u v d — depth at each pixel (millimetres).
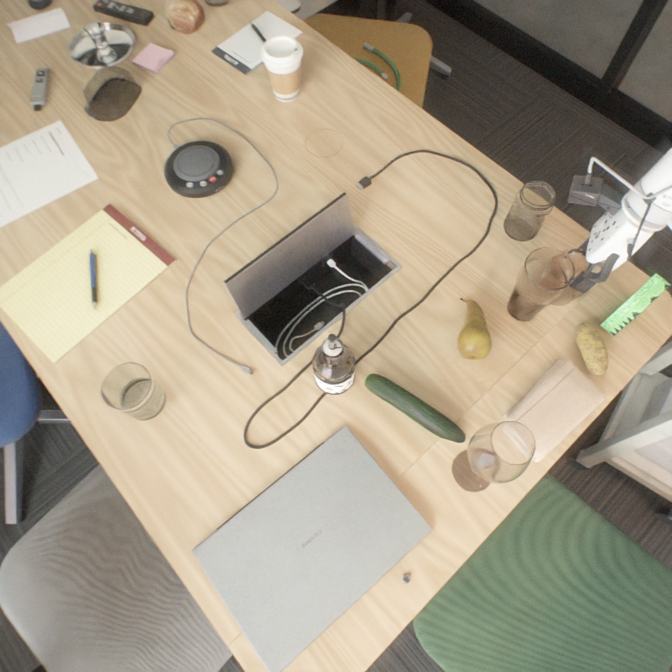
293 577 778
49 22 1349
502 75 2285
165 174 1095
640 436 1195
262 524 810
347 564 785
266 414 902
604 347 910
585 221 1952
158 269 1023
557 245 1038
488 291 997
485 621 1016
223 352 952
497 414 895
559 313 975
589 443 1604
